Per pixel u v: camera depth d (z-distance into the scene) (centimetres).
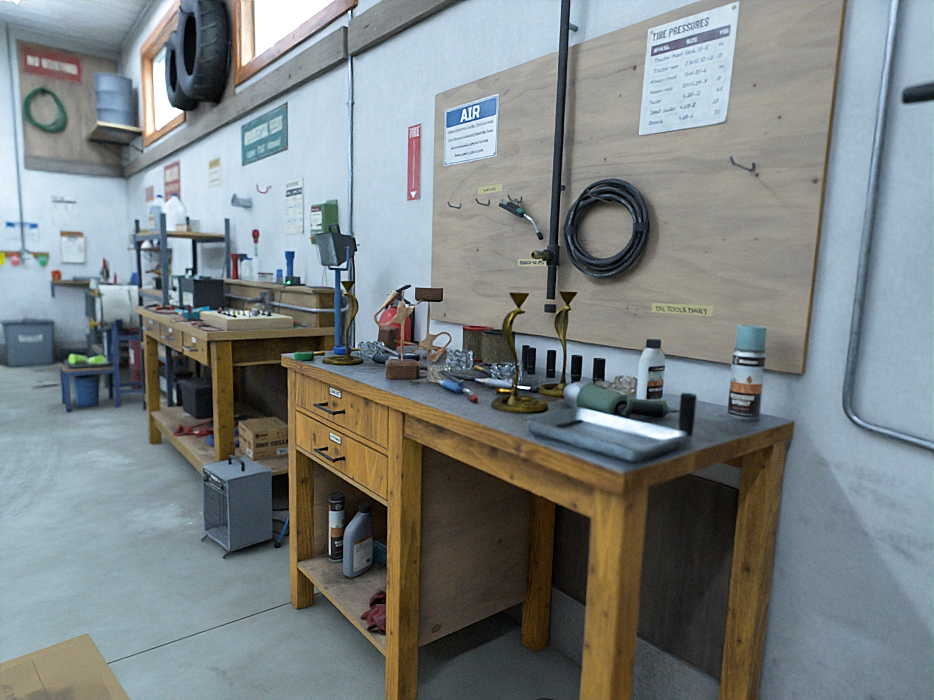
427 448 157.8
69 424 429.5
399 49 244.3
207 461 294.1
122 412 467.5
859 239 119.8
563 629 188.4
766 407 136.5
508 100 193.5
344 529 216.1
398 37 244.3
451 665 182.2
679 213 148.4
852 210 120.4
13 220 659.8
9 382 563.6
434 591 165.9
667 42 147.9
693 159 144.5
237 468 252.2
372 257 272.3
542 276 186.6
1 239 655.4
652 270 155.5
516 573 186.1
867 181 118.0
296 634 194.9
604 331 169.0
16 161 653.2
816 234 124.2
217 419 264.0
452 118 216.6
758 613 132.5
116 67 699.8
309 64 302.0
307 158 319.7
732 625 136.0
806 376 129.3
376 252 269.2
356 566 196.0
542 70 181.1
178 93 451.9
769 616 139.0
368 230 273.5
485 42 203.2
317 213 294.8
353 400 165.0
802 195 125.8
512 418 123.0
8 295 665.6
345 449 170.8
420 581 162.3
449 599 169.8
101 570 230.9
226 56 397.6
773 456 126.8
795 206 127.0
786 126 127.4
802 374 129.9
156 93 617.3
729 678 137.4
